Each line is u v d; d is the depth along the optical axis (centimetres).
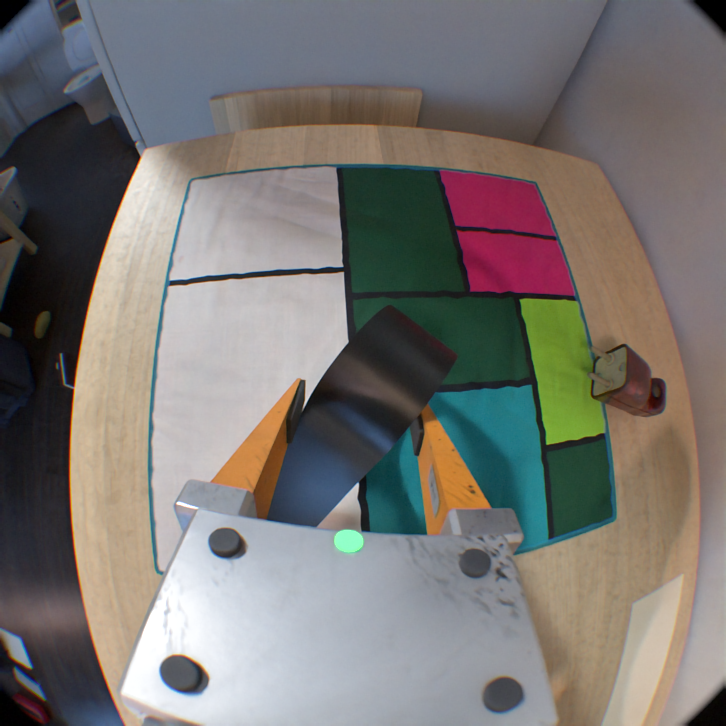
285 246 22.0
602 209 26.7
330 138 25.9
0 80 81.0
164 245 21.6
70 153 122.7
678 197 20.7
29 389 81.5
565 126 35.0
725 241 16.4
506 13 21.8
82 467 16.5
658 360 22.0
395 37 26.6
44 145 127.1
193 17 20.3
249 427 18.3
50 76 109.4
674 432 20.1
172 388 18.5
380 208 23.5
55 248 103.0
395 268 22.0
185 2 18.0
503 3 20.5
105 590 14.1
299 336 20.1
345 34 26.0
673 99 16.4
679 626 14.5
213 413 18.3
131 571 14.9
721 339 18.4
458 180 25.2
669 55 13.7
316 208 23.1
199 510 5.9
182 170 24.0
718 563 14.9
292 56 28.2
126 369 18.7
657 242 25.0
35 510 72.7
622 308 23.1
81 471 16.4
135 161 119.2
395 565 5.3
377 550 5.6
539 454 18.9
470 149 27.0
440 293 21.7
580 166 28.6
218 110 32.4
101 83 109.4
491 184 25.5
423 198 24.2
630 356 17.5
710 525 17.3
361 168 24.8
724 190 14.9
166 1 17.0
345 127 26.6
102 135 126.8
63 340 91.8
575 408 20.0
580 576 16.6
